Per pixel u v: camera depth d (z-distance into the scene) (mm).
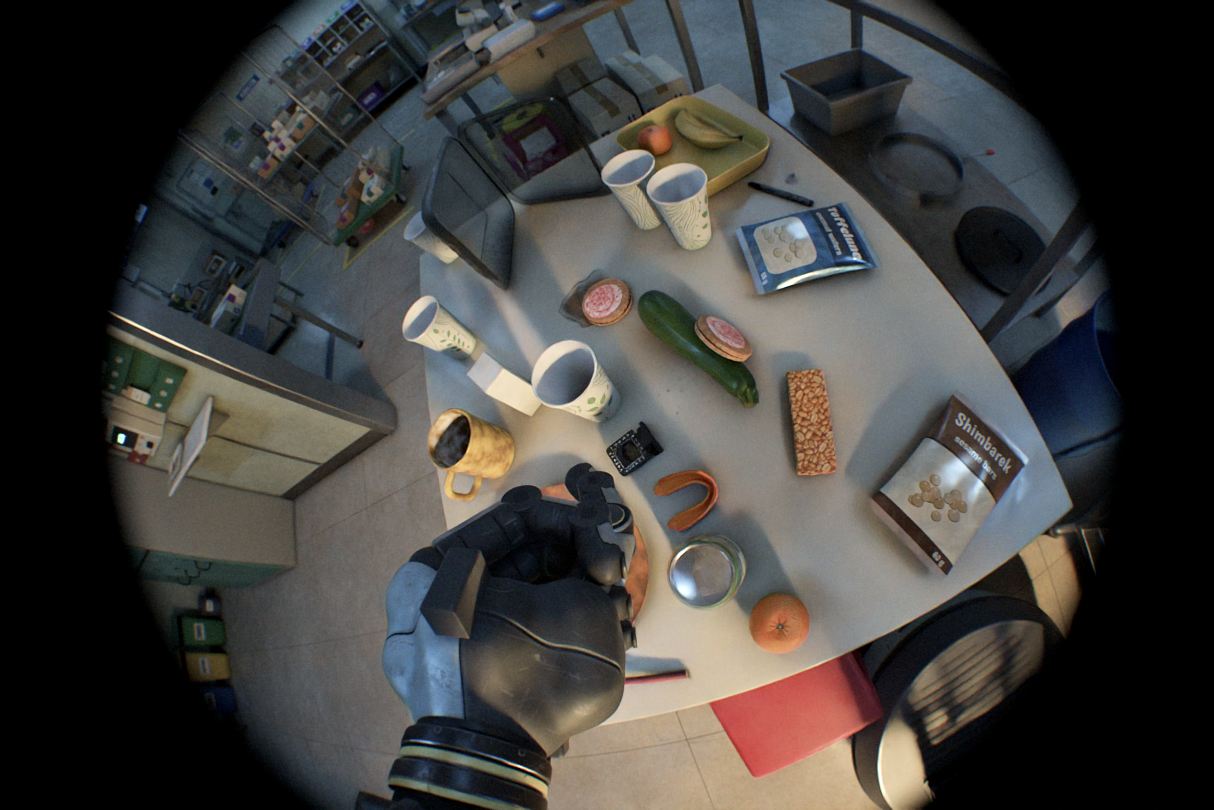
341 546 1668
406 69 4148
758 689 554
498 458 507
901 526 322
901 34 1427
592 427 511
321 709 1413
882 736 525
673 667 377
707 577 299
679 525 414
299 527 1871
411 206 2490
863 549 347
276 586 1832
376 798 72
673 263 547
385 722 1259
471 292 695
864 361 406
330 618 1561
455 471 470
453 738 96
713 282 513
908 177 918
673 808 820
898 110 998
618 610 174
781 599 330
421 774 83
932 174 888
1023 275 690
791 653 339
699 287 518
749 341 468
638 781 891
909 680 555
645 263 565
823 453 383
